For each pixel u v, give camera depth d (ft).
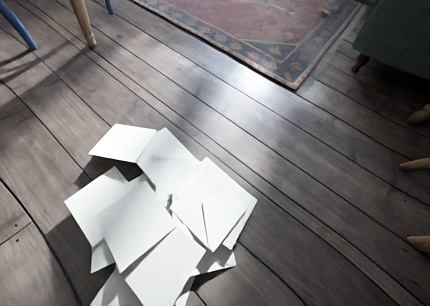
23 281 1.756
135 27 3.947
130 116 2.741
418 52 2.904
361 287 1.880
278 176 2.412
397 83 3.601
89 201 1.971
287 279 1.833
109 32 3.794
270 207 2.200
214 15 4.395
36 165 2.253
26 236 1.895
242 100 3.066
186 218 1.920
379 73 3.730
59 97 2.831
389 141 2.833
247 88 3.223
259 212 2.162
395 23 2.864
